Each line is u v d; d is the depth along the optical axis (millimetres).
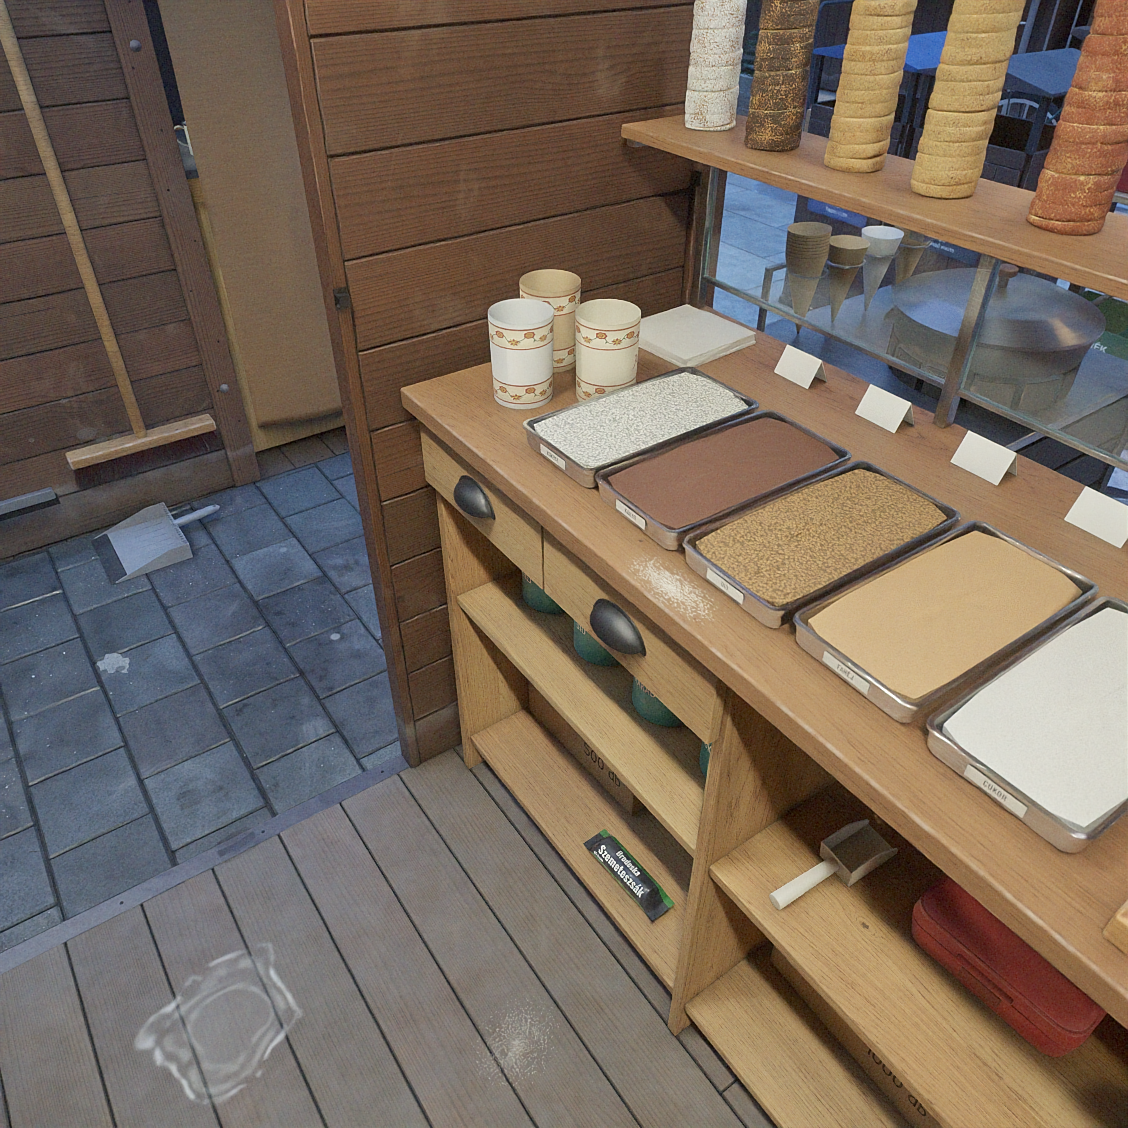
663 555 1017
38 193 2077
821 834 1217
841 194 1050
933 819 737
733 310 3876
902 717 809
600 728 1364
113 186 2158
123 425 2463
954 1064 984
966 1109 948
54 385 2309
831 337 1359
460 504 1286
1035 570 948
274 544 2528
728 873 1169
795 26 1107
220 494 2725
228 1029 1476
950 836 724
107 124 2087
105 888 1677
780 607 895
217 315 2447
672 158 1473
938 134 997
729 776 1070
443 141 1234
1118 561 1013
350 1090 1404
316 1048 1453
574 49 1274
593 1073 1425
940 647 852
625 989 1532
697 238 1516
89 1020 1486
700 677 971
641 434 1172
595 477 1086
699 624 925
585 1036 1470
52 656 2166
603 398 1252
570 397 1318
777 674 868
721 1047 1361
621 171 1427
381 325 1320
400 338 1350
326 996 1520
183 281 2351
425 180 1245
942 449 1206
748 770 1093
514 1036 1470
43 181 2071
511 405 1288
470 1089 1405
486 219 1331
